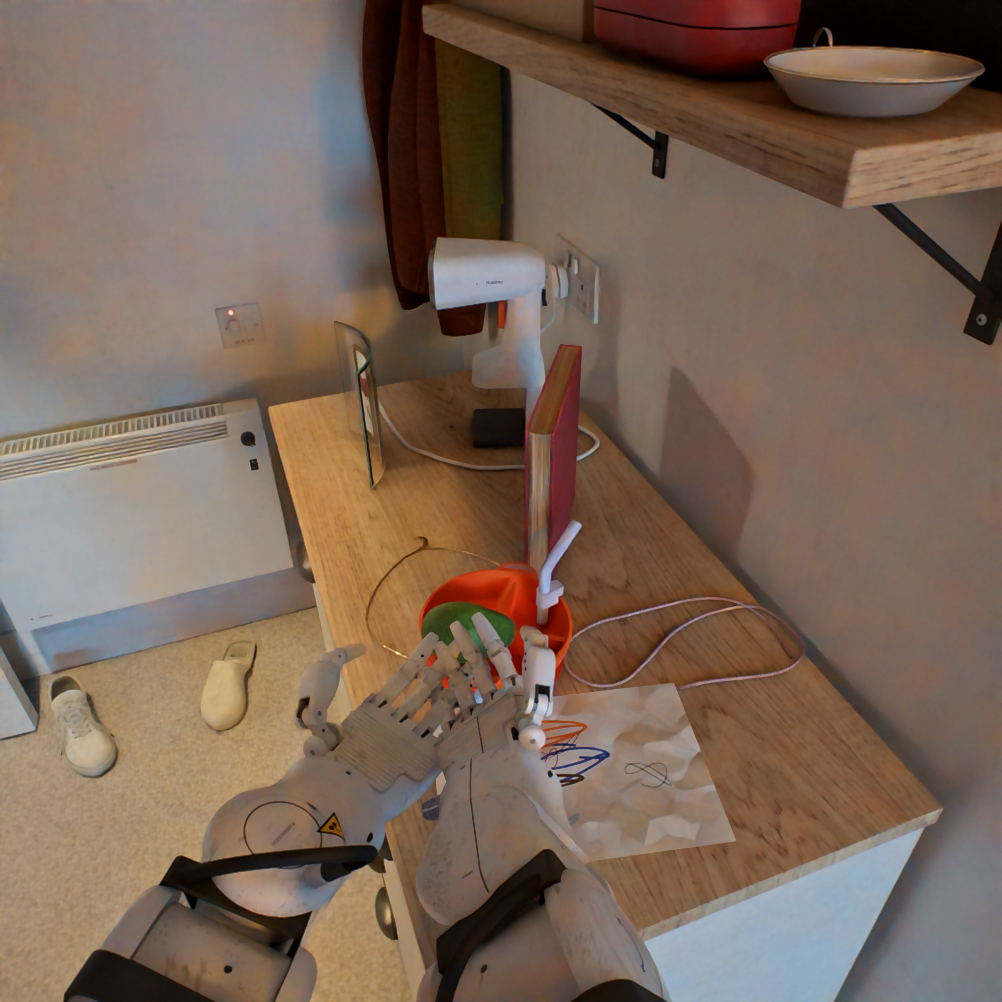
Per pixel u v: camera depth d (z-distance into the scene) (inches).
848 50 17.00
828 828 26.25
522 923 14.96
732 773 27.94
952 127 14.42
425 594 35.39
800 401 30.64
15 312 58.79
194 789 66.09
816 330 28.95
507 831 16.39
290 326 66.52
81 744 67.49
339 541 38.42
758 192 30.28
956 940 29.06
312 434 46.19
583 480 42.14
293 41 55.44
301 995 14.98
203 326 64.06
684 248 35.80
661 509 40.05
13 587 67.00
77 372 62.65
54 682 71.49
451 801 18.54
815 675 31.39
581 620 33.97
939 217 23.11
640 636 33.19
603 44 21.58
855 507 29.06
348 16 55.75
